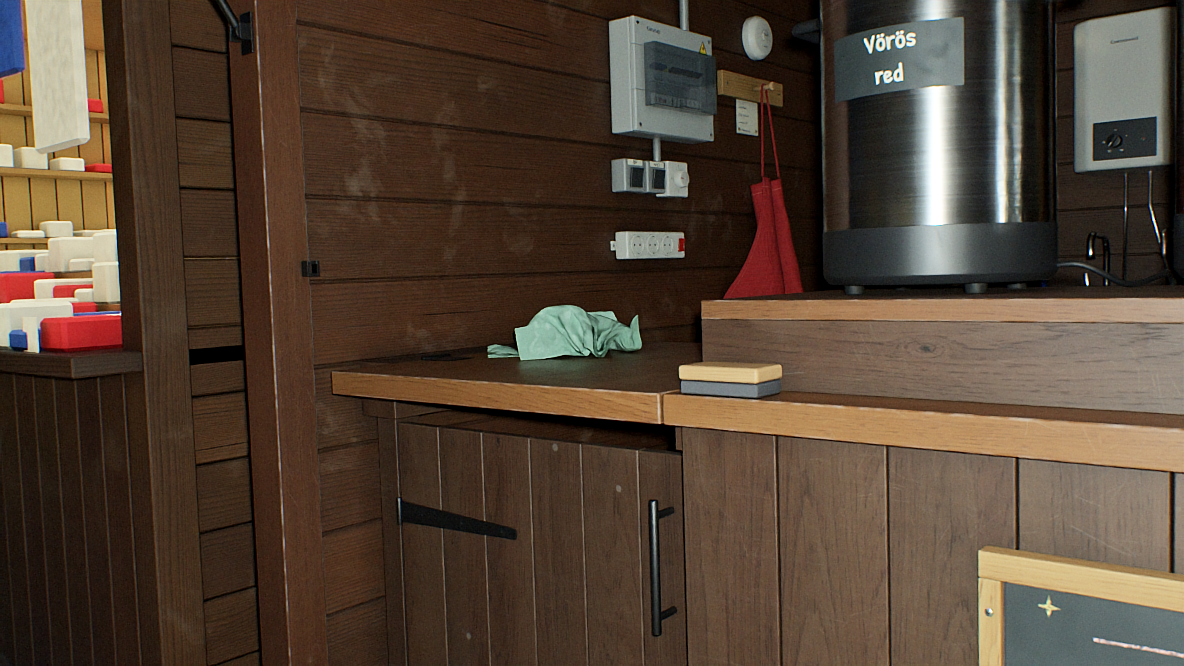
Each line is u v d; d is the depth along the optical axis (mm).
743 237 2564
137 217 1904
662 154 2288
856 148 1107
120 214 1940
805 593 1043
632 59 2091
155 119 1927
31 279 2971
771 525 1063
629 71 2100
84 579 2237
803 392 1073
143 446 1945
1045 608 872
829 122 1154
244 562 2099
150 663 1990
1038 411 890
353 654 1647
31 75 2259
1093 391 889
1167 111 2533
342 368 1621
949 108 1046
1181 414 846
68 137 2147
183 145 1981
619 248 2150
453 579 1532
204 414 2025
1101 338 881
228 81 2053
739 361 1124
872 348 1020
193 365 2005
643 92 2113
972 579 928
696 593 1133
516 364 1506
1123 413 864
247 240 1537
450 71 1789
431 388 1352
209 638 2041
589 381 1245
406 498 1592
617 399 1144
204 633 2022
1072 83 2873
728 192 2506
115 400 2076
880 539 985
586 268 2088
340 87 1609
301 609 1558
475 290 1845
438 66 1767
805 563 1041
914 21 1052
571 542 1368
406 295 1720
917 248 1066
